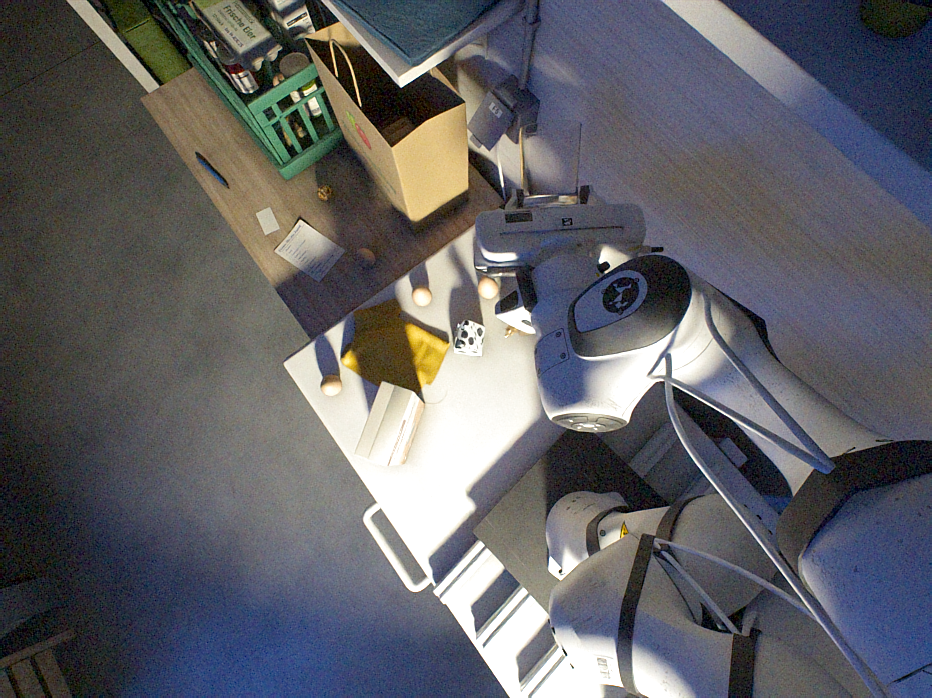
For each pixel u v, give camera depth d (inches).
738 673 13.17
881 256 19.03
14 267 76.92
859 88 8.47
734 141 21.33
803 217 20.84
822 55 8.68
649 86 23.36
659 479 33.63
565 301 17.19
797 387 13.88
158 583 63.84
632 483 32.22
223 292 74.88
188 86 48.76
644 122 25.13
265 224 44.26
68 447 68.97
